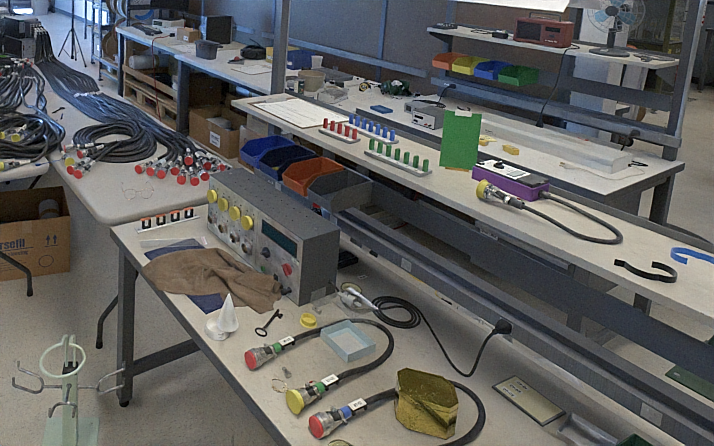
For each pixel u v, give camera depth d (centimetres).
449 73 347.8
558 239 114.3
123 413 206.8
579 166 233.0
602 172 227.3
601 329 262.2
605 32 249.3
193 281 167.6
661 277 100.4
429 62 360.0
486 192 130.9
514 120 295.6
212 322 150.4
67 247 292.2
